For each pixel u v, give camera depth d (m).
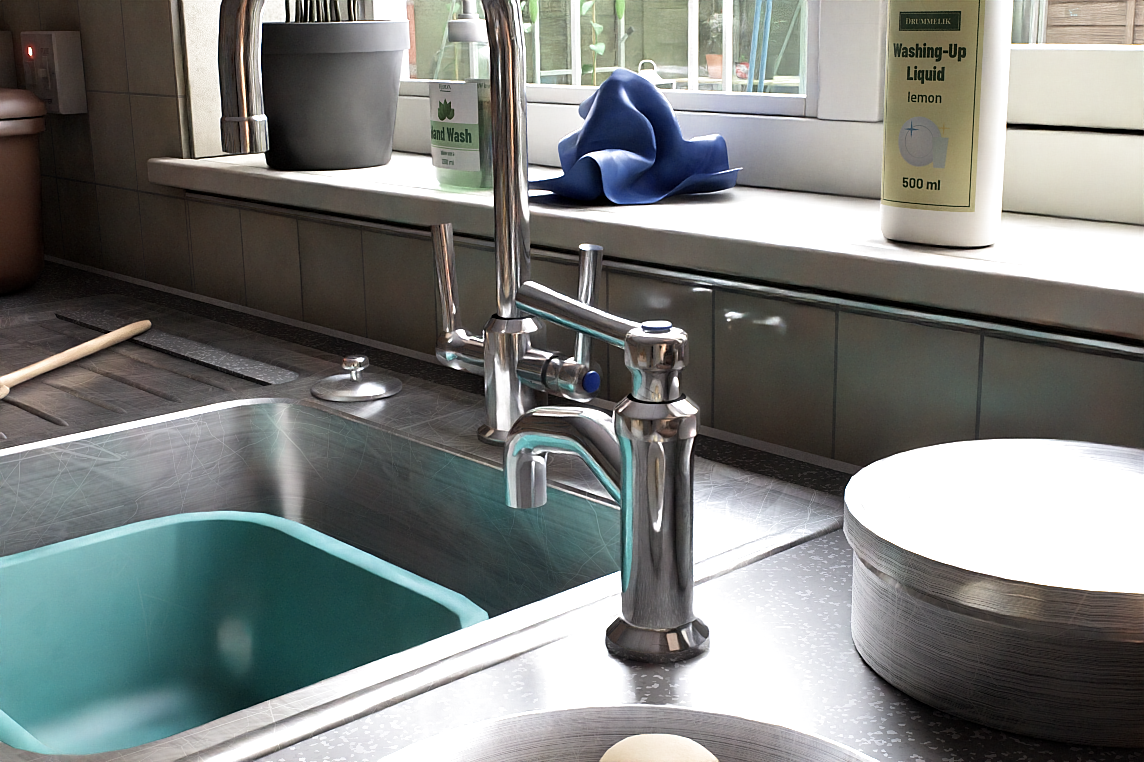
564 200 1.099
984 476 0.686
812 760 0.537
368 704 0.609
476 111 1.146
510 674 0.642
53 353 1.272
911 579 0.593
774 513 0.829
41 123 1.499
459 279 1.163
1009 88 0.988
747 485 0.878
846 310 0.887
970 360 0.829
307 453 1.091
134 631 0.975
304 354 1.232
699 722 0.561
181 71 1.441
